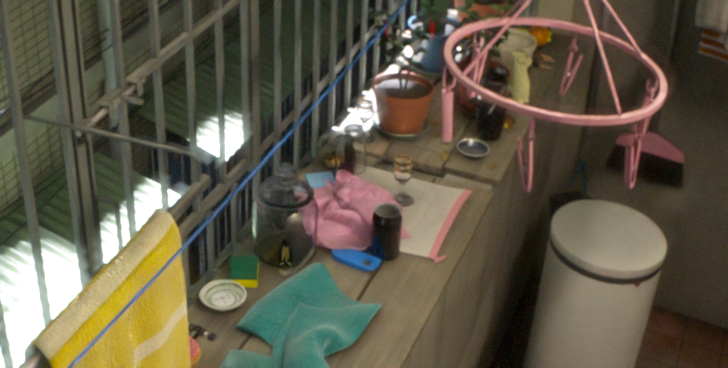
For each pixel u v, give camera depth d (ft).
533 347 10.244
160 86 6.154
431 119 9.106
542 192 11.639
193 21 21.357
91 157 5.703
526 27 10.290
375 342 6.938
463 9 8.573
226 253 7.930
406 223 7.917
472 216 7.978
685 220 11.236
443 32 9.517
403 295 7.289
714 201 10.897
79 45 5.253
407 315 7.129
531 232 11.632
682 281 11.724
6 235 17.153
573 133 11.333
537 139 10.182
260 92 21.300
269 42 22.673
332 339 6.763
